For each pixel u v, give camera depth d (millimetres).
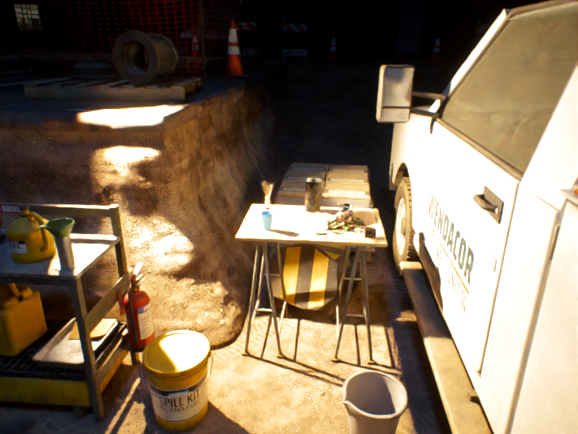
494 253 1536
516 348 1341
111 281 2808
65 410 2241
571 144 1168
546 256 1189
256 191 4748
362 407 2136
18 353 2207
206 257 2966
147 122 2692
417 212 2859
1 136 2828
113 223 2245
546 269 1198
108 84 3472
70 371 2141
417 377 2483
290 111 7743
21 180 2886
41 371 2122
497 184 1534
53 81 3639
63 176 2856
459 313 1898
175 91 3422
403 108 2487
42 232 1918
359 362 2593
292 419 2194
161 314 2744
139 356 2624
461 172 1946
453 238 2026
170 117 2791
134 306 2227
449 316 2077
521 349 1308
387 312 3082
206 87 4543
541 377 1123
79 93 3402
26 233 1927
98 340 2331
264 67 8840
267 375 2481
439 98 2427
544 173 1254
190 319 2734
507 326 1409
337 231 2396
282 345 2729
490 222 1584
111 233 2848
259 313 3028
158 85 3463
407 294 3309
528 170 1345
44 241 1933
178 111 2957
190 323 2723
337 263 2955
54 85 3380
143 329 2287
